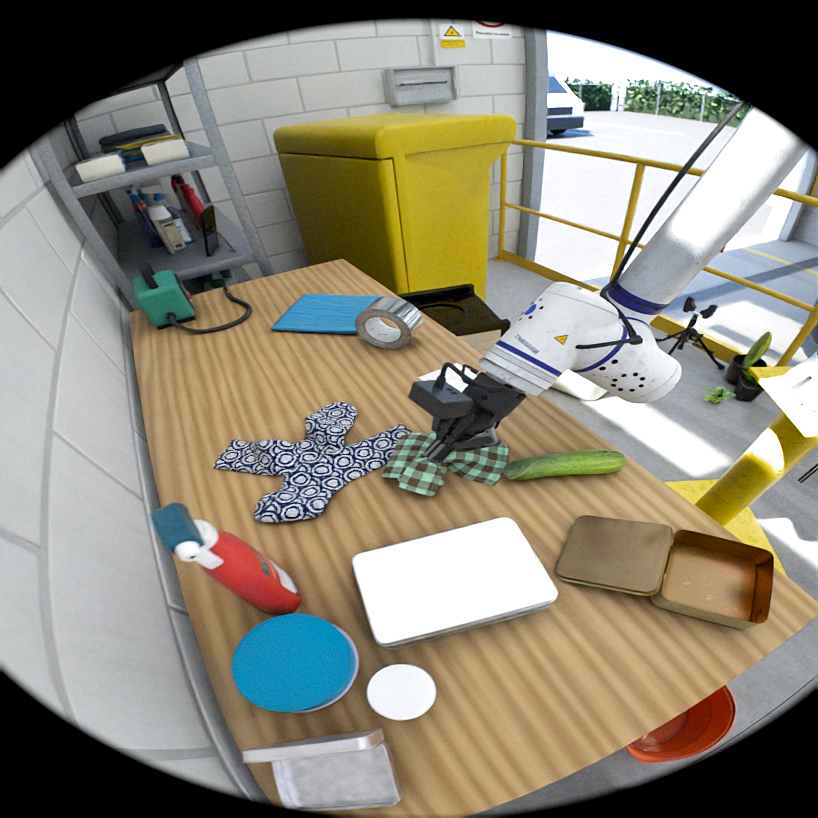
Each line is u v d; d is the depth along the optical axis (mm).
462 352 919
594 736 386
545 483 642
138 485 678
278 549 588
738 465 1047
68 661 298
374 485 662
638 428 1839
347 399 826
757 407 1880
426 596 476
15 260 617
